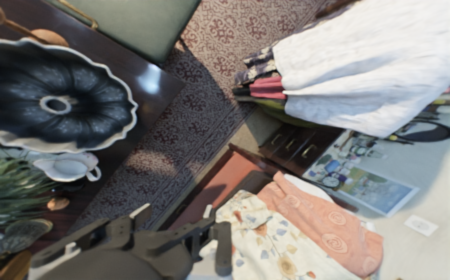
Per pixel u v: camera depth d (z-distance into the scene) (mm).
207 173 1276
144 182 1136
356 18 422
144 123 428
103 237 145
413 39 336
